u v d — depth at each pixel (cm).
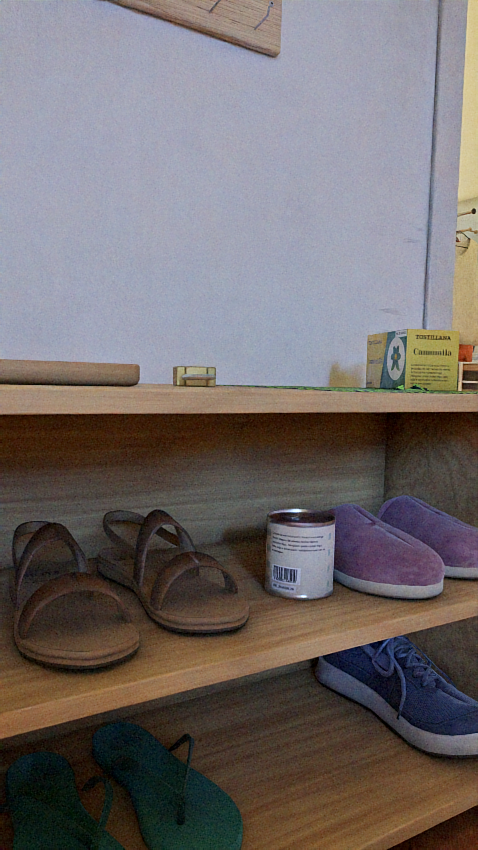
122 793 70.0
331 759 77.4
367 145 101.4
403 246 107.1
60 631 54.7
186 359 87.6
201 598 63.9
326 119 96.8
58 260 77.6
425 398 63.0
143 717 85.7
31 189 75.3
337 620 62.5
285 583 68.2
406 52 104.2
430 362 74.9
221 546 88.8
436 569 68.9
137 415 83.5
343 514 77.6
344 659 92.8
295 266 95.9
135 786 68.6
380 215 103.9
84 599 61.9
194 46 84.7
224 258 89.5
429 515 82.4
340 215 99.6
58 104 76.2
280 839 63.7
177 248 85.6
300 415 97.4
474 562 75.5
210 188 87.5
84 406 45.1
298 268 96.2
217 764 75.8
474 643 92.8
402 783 73.1
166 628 58.8
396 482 105.3
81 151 78.0
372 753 78.9
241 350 92.1
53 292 77.5
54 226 77.0
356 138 100.1
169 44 82.9
